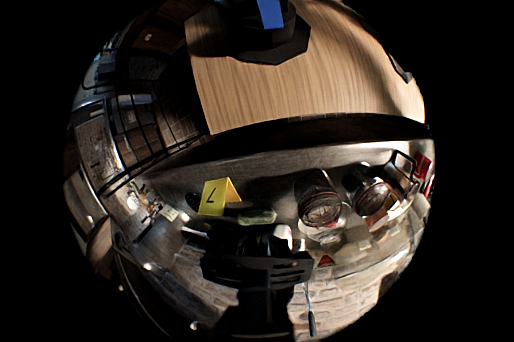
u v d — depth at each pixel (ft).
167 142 5.033
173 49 1.896
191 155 2.258
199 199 1.288
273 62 0.531
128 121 2.803
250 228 1.390
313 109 0.647
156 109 4.139
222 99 0.788
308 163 0.731
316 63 0.459
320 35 0.298
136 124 3.260
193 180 1.189
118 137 2.402
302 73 0.537
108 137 2.231
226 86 0.724
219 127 0.923
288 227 1.067
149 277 0.989
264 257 0.301
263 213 0.976
